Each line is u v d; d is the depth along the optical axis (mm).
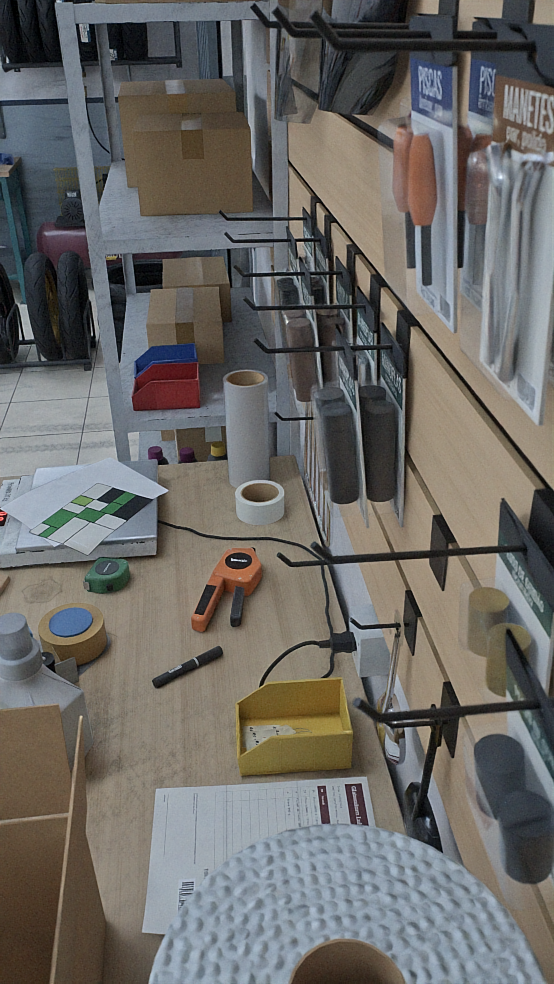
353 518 1247
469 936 547
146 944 945
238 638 1392
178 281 2421
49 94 5440
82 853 806
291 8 1450
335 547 1584
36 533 1571
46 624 1353
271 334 2453
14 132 5533
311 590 1501
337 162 1154
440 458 780
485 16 587
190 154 1791
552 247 414
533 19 512
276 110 1583
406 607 947
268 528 1678
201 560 1587
